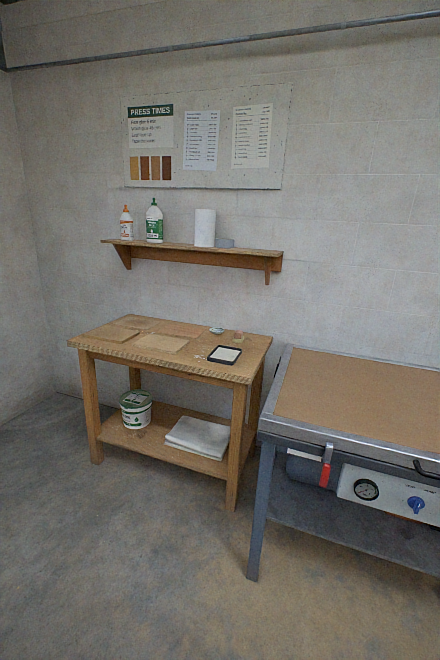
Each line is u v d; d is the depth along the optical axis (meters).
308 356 1.598
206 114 1.645
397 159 1.445
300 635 1.205
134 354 1.541
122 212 2.003
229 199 1.754
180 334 1.836
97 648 1.139
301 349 1.683
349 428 1.036
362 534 1.387
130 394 2.061
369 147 1.466
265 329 1.924
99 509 1.680
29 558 1.424
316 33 1.402
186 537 1.555
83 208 2.091
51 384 2.693
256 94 1.541
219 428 1.986
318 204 1.612
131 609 1.257
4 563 1.398
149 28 1.621
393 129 1.416
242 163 1.660
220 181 1.727
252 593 1.334
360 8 1.328
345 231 1.609
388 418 1.106
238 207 1.752
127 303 2.213
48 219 2.216
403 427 1.058
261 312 1.899
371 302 1.673
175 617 1.239
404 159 1.436
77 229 2.160
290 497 1.558
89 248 2.176
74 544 1.495
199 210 1.663
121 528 1.583
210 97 1.614
